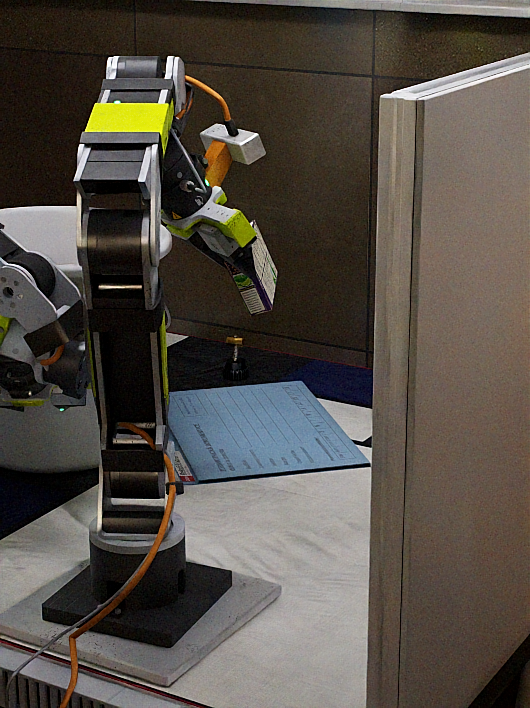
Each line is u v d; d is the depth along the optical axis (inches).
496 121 45.49
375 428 44.39
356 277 84.63
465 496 48.41
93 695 52.23
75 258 76.49
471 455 48.28
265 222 86.77
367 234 83.50
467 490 48.48
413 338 42.87
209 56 85.61
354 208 83.46
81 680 53.19
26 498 68.20
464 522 48.72
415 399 43.45
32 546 63.40
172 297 91.79
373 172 82.22
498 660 54.16
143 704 51.67
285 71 83.32
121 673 53.42
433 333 43.83
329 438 74.70
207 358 87.56
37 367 60.50
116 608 55.85
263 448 73.42
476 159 44.57
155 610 55.70
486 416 48.92
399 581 45.48
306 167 84.33
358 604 58.40
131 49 88.26
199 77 86.35
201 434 75.23
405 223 41.98
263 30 83.32
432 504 45.97
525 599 55.82
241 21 83.88
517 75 46.41
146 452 54.73
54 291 61.95
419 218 41.71
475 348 47.04
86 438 70.08
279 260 87.00
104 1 88.31
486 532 50.76
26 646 55.28
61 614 55.75
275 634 56.13
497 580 52.61
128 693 52.35
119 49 88.71
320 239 85.17
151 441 55.28
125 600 55.58
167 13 86.27
